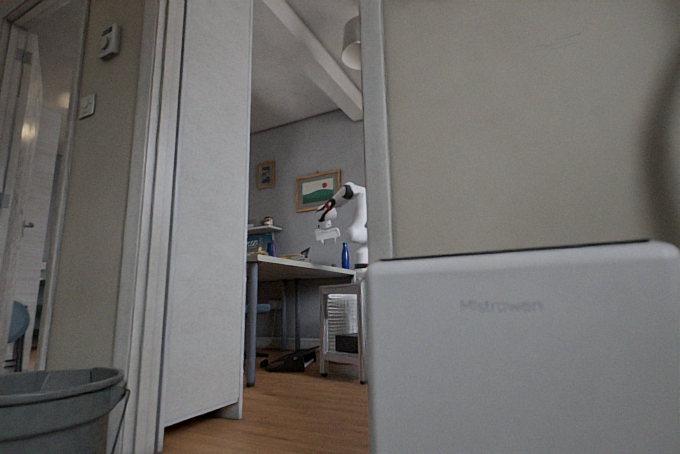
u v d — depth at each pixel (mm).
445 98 780
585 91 660
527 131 694
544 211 660
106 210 1289
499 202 698
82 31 1548
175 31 1391
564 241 638
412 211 774
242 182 1648
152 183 1236
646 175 599
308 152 3983
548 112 683
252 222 3941
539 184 671
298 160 4029
